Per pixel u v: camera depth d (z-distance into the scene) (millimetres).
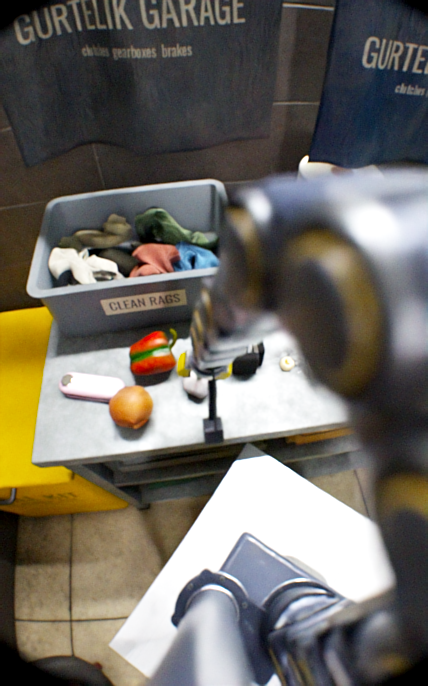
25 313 1036
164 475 878
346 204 61
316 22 570
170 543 1222
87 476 742
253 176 848
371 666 82
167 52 442
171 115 515
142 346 600
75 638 1021
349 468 1244
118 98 498
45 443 566
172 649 140
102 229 798
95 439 573
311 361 79
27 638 999
